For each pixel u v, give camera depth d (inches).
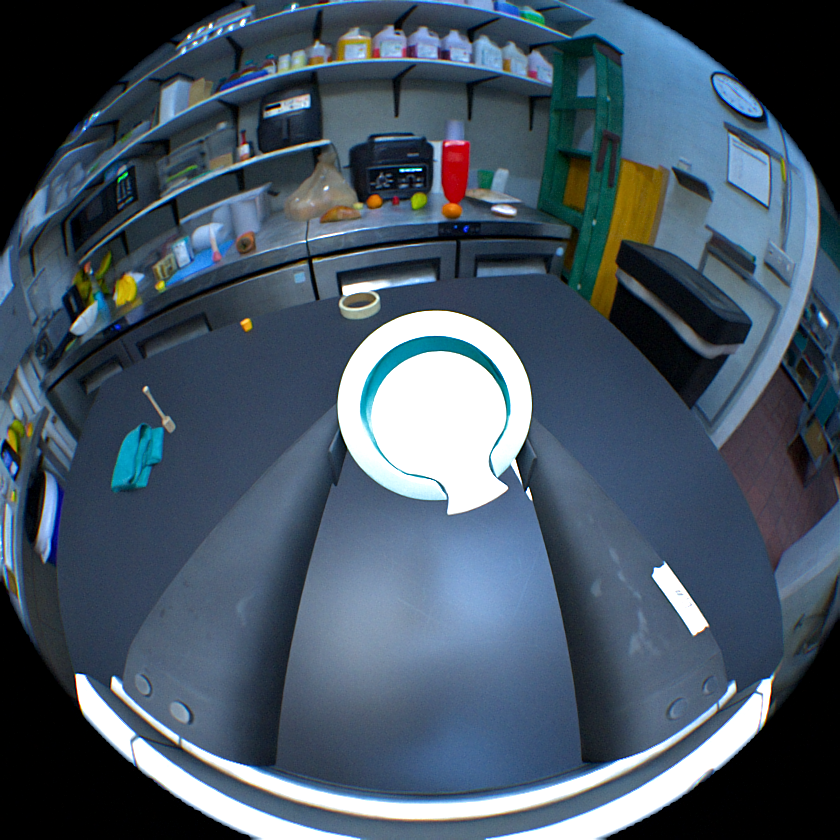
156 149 22.05
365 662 10.02
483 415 3.41
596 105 20.04
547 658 9.91
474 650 10.48
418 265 37.81
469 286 29.90
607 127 22.68
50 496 12.79
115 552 10.79
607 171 28.43
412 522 14.53
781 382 74.28
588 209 33.56
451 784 5.39
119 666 5.16
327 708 8.23
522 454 3.62
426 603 11.97
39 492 10.93
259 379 20.99
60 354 21.07
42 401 18.90
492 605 11.84
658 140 25.16
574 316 27.08
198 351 23.84
